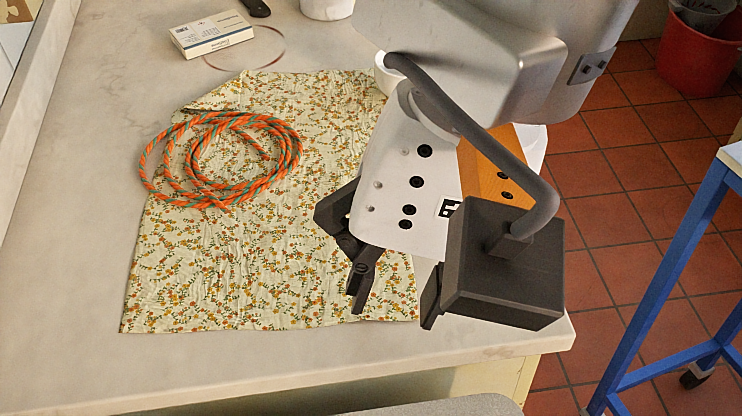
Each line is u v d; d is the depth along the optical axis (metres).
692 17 2.227
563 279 0.242
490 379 0.687
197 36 0.959
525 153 0.342
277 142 0.822
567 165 2.074
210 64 0.944
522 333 0.626
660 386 1.543
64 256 0.699
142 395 0.587
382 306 0.647
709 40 2.133
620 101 2.298
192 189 0.766
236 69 0.935
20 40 0.866
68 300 0.659
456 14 0.263
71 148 0.820
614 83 2.371
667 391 1.534
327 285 0.667
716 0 2.308
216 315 0.642
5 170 0.736
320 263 0.687
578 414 1.497
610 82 2.376
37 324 0.640
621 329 1.652
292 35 0.996
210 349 0.618
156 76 0.925
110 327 0.636
